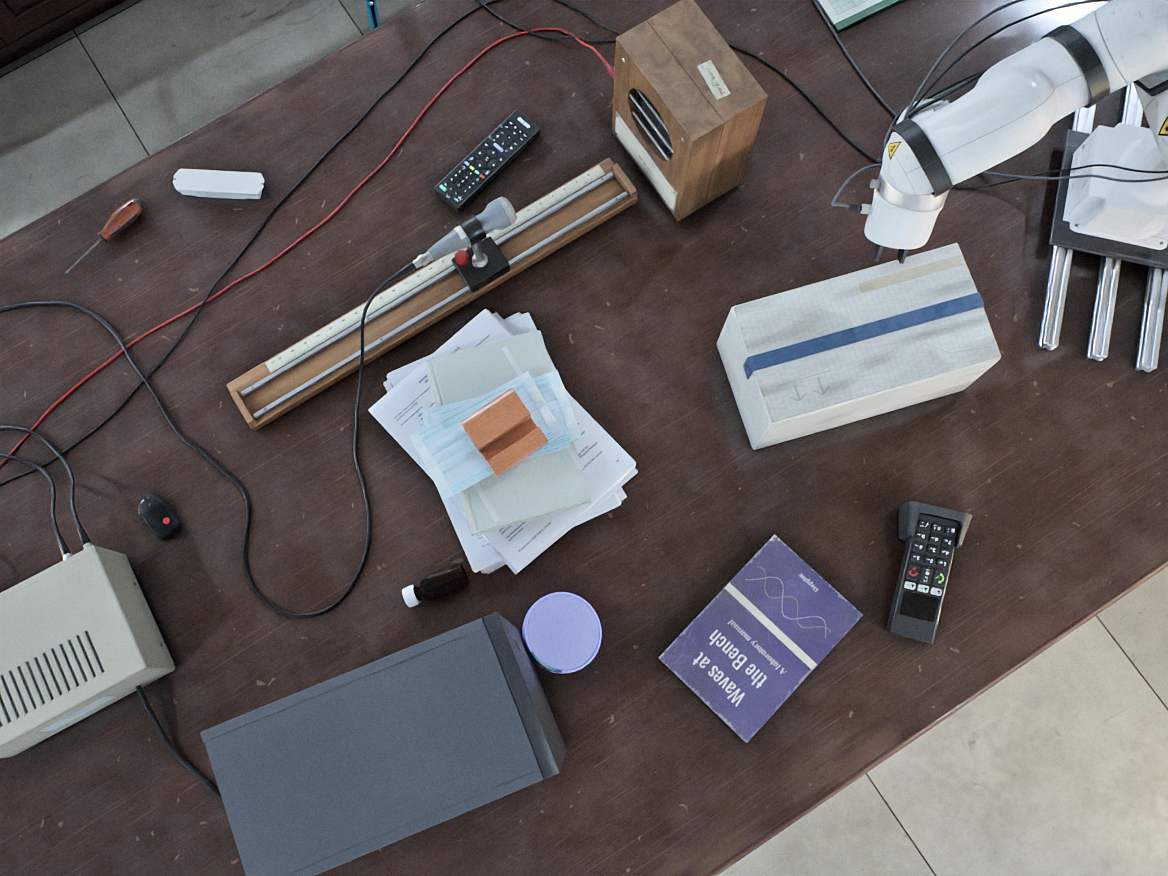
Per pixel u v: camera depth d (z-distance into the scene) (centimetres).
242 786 95.4
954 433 137.4
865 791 211.4
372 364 141.9
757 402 127.3
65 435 140.7
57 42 257.3
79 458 139.9
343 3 257.7
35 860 128.1
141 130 251.0
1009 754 212.4
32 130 251.7
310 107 151.3
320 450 139.2
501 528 133.5
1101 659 216.2
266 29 256.5
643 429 138.7
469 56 152.5
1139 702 214.0
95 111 252.5
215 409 141.0
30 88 254.5
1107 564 132.9
